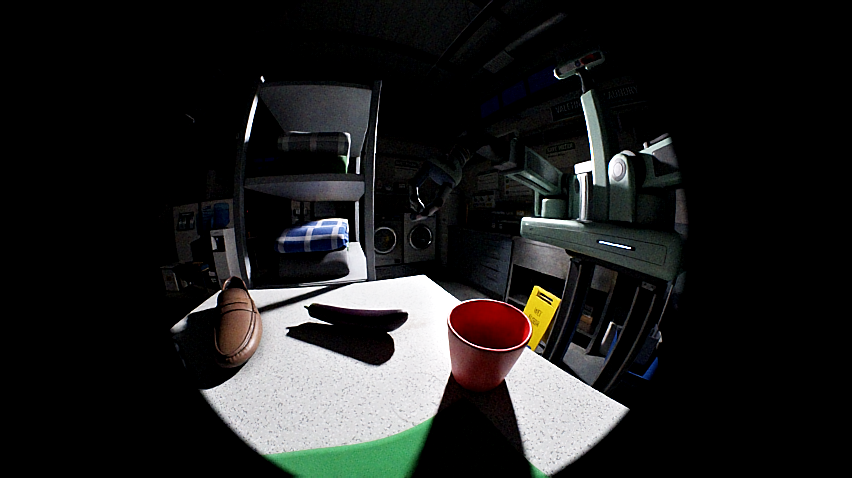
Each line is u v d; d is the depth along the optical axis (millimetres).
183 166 2401
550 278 1742
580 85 945
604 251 259
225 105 1763
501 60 1347
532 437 81
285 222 4573
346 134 546
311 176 461
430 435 102
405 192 3029
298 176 442
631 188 181
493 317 220
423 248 2853
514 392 146
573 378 135
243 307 192
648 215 160
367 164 514
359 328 262
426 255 2955
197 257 1415
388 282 524
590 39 579
